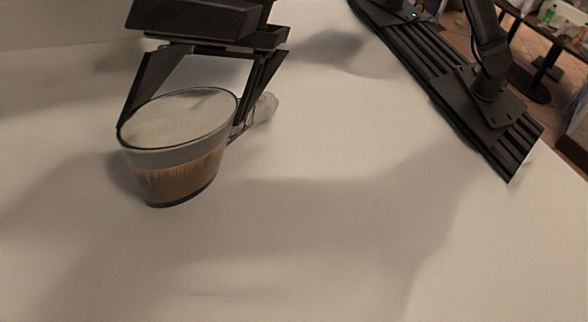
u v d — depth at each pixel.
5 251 0.191
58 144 0.251
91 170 0.245
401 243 0.293
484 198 0.382
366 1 0.711
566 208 0.426
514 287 0.300
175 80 0.351
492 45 0.444
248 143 0.319
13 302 0.175
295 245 0.256
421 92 0.533
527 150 0.459
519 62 2.754
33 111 0.265
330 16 0.646
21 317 0.172
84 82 0.306
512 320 0.273
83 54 0.333
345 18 0.667
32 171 0.229
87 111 0.283
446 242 0.312
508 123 0.481
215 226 0.245
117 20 0.358
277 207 0.276
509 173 0.424
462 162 0.422
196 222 0.243
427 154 0.409
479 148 0.454
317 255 0.256
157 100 0.233
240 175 0.288
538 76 2.274
